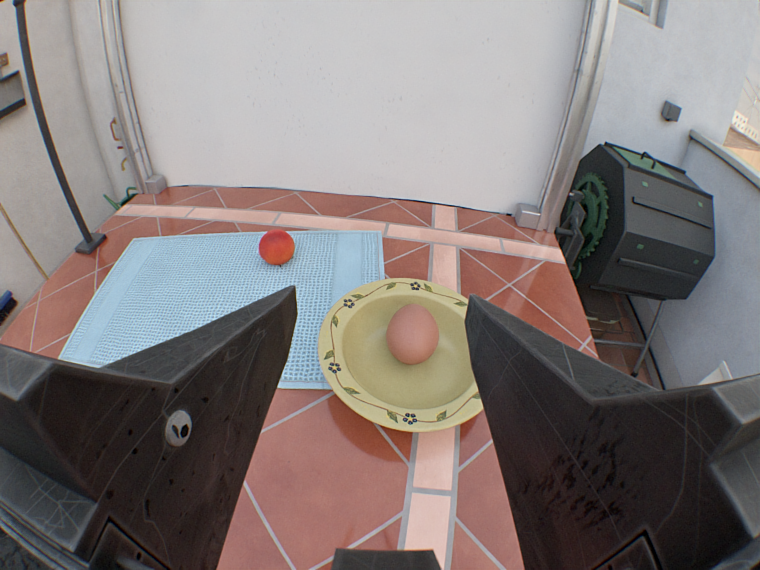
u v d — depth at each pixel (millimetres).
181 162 685
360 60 496
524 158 575
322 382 365
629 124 1153
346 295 392
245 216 617
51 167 1307
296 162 653
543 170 580
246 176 692
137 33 457
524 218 612
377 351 387
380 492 281
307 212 630
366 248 547
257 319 70
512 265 535
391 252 546
